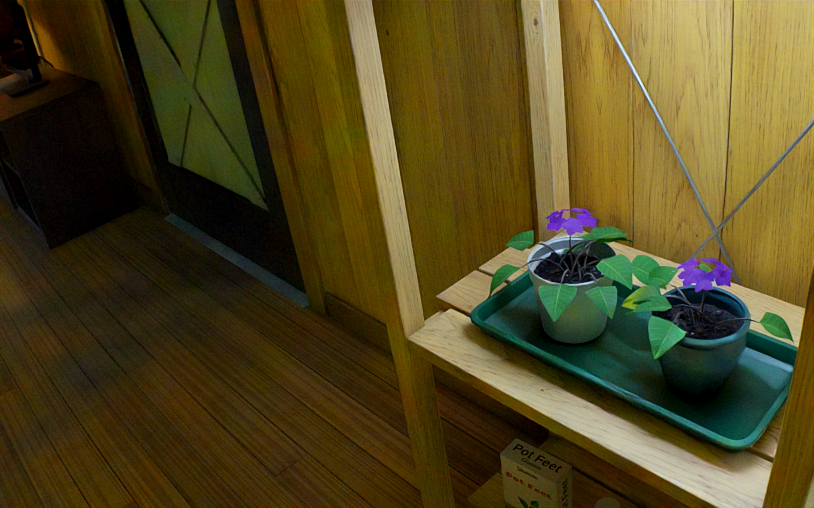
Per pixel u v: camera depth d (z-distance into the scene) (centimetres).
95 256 234.0
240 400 160.8
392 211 79.1
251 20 148.2
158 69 207.5
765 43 72.7
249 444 148.1
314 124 150.5
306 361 170.1
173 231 241.3
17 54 239.8
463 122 115.7
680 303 72.8
